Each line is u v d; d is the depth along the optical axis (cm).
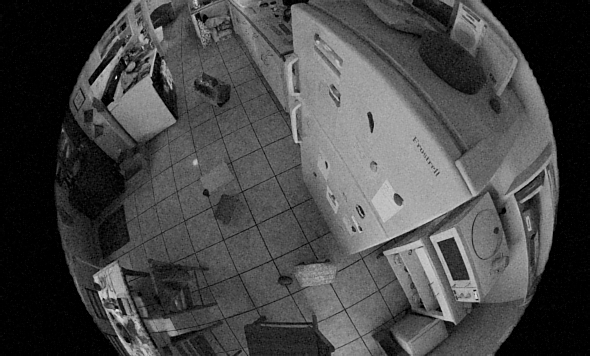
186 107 251.6
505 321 52.4
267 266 186.2
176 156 225.8
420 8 55.2
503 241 76.9
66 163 95.3
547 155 29.4
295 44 71.7
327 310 171.6
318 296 176.5
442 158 35.1
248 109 244.5
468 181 31.0
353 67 48.1
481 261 75.0
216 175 211.0
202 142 230.8
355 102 56.5
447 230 88.6
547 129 27.6
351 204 100.6
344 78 55.0
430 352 104.1
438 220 146.8
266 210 203.8
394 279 179.4
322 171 123.3
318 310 171.8
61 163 76.3
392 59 42.9
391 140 49.3
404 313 166.2
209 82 219.8
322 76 66.6
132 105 171.7
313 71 70.8
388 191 61.8
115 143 183.3
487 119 37.8
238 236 195.4
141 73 161.0
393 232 69.5
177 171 219.1
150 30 225.7
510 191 62.0
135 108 178.4
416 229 183.0
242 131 233.9
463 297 83.4
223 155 224.2
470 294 76.3
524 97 41.6
